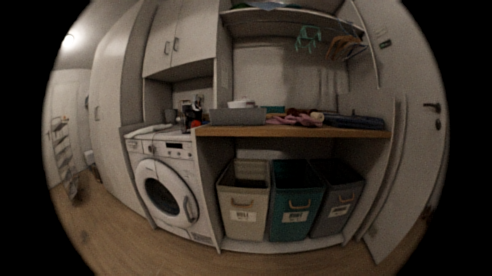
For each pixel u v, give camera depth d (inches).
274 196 24.00
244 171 39.97
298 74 36.69
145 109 31.15
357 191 20.64
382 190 17.12
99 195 31.19
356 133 14.88
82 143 45.55
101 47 20.39
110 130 24.93
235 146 44.49
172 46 25.03
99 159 31.26
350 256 15.51
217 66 26.07
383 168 15.04
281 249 24.26
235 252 26.07
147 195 24.34
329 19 19.18
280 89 38.62
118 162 26.77
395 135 14.99
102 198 30.66
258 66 38.04
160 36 24.69
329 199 21.99
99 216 19.81
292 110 28.93
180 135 20.39
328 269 14.90
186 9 22.04
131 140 22.70
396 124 14.54
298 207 21.83
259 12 22.38
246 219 25.84
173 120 39.23
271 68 37.60
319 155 40.88
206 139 22.58
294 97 38.47
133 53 22.52
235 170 40.31
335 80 34.82
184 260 20.72
